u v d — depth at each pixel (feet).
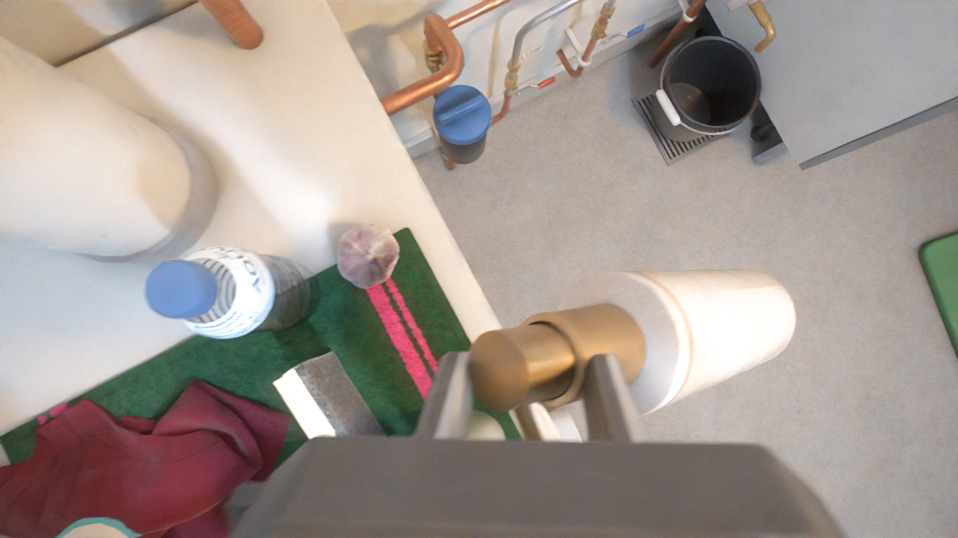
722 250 4.669
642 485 0.321
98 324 1.653
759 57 4.042
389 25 2.576
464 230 4.569
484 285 4.542
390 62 2.921
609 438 0.422
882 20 3.020
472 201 4.591
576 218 4.625
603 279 0.681
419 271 1.701
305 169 1.721
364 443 0.359
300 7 1.760
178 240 1.585
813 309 4.670
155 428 1.580
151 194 1.393
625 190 4.665
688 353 0.627
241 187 1.706
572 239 4.610
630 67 4.752
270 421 1.626
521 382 0.503
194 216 1.591
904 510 4.577
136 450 1.570
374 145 1.738
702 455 0.343
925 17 2.802
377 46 2.700
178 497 1.512
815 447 4.579
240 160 1.713
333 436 0.366
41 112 1.025
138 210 1.369
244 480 1.559
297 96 1.737
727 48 4.173
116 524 1.475
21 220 1.091
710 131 4.237
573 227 4.618
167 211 1.483
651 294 0.637
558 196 4.632
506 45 3.477
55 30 1.669
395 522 0.300
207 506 1.534
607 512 0.304
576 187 4.646
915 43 2.914
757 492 0.315
